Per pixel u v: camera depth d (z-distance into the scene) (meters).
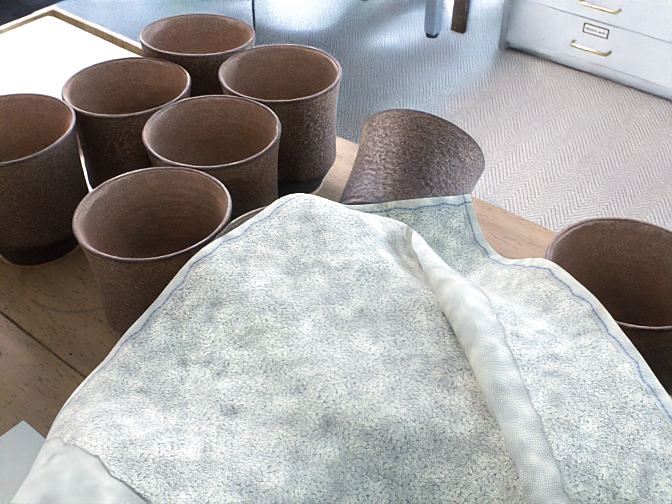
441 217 0.483
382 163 0.498
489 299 0.374
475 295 0.371
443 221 0.483
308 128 0.555
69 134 0.500
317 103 0.544
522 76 2.581
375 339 0.365
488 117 2.387
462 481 0.315
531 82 2.551
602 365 0.342
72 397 0.366
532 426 0.314
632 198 2.085
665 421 0.315
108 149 0.535
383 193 0.485
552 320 0.374
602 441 0.309
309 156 0.572
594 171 2.177
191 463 0.311
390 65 2.632
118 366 0.371
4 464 0.425
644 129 2.342
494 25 2.866
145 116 0.519
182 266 0.419
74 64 0.717
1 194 0.491
